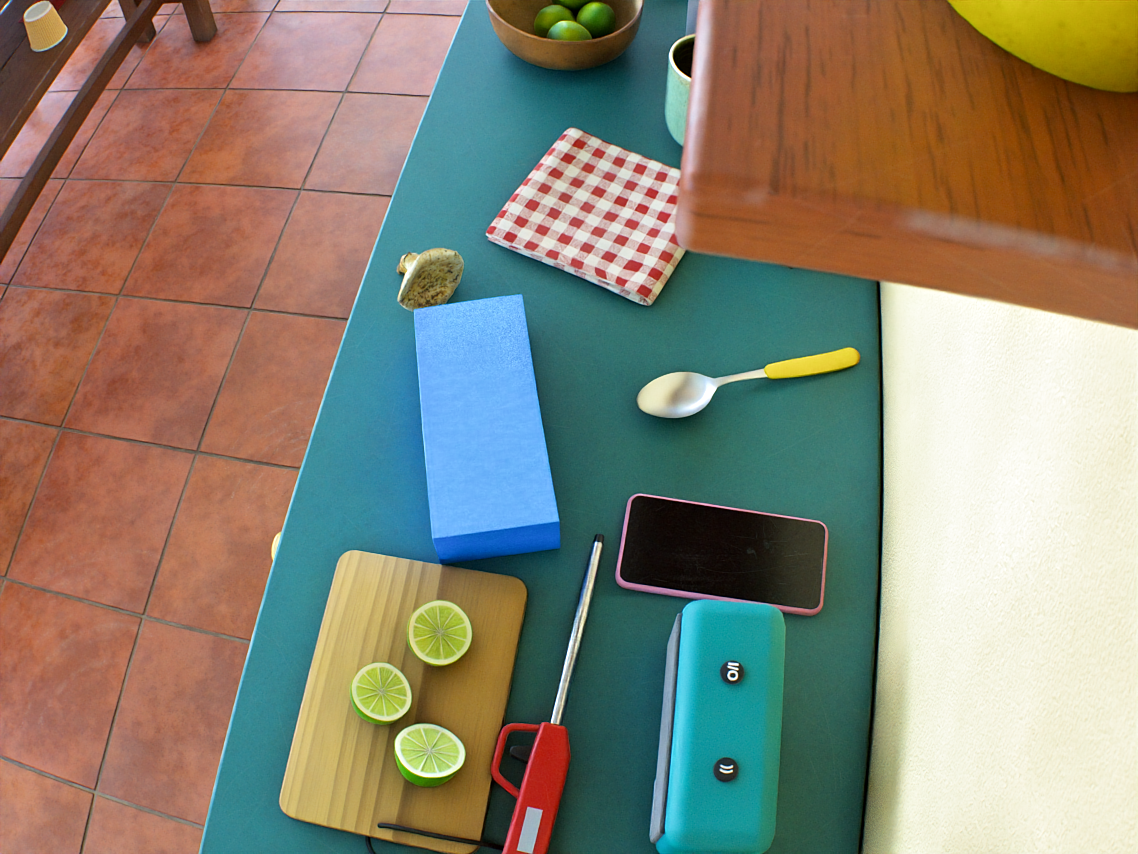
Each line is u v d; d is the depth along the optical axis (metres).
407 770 0.578
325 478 0.731
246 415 1.764
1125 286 0.153
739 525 0.697
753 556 0.685
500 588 0.674
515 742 0.631
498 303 0.749
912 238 0.157
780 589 0.672
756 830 0.515
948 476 0.560
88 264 1.965
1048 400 0.414
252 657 0.661
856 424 0.747
